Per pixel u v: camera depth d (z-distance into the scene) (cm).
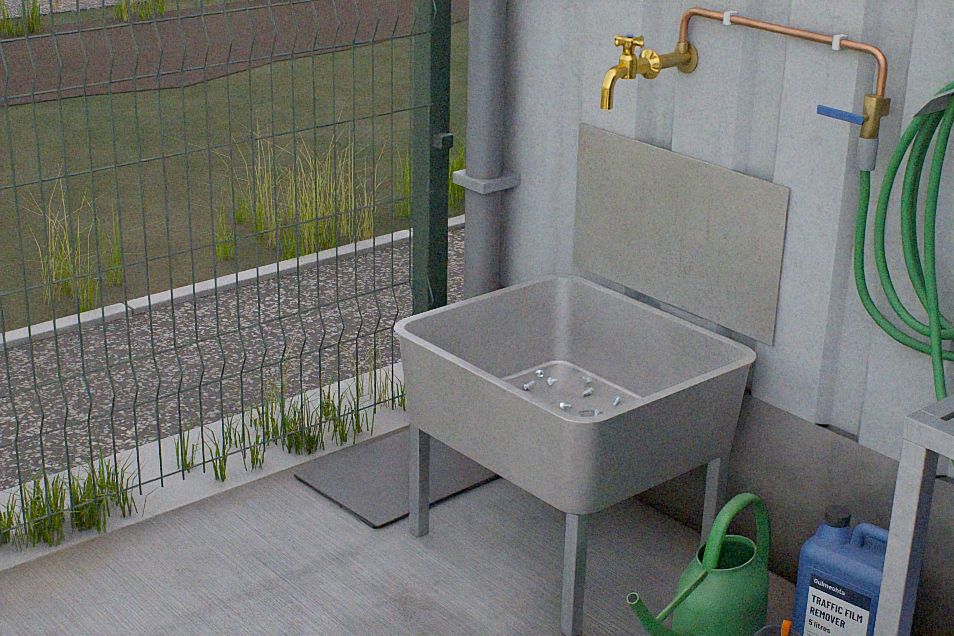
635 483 266.7
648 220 296.1
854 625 255.3
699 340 288.0
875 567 251.8
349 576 289.3
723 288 285.0
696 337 288.5
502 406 266.1
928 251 236.8
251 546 298.7
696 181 283.8
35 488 302.9
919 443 182.7
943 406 186.1
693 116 281.2
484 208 322.3
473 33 308.9
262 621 274.8
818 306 269.1
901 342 252.2
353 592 284.3
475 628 274.2
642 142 292.8
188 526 305.3
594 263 311.3
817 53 256.0
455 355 299.4
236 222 483.0
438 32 319.7
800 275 270.6
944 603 263.3
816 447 277.5
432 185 332.2
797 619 263.6
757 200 273.3
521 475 268.2
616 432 256.8
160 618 275.1
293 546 299.0
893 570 190.6
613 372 307.7
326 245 459.4
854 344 267.7
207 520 307.6
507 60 317.9
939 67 238.4
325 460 332.5
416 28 321.4
